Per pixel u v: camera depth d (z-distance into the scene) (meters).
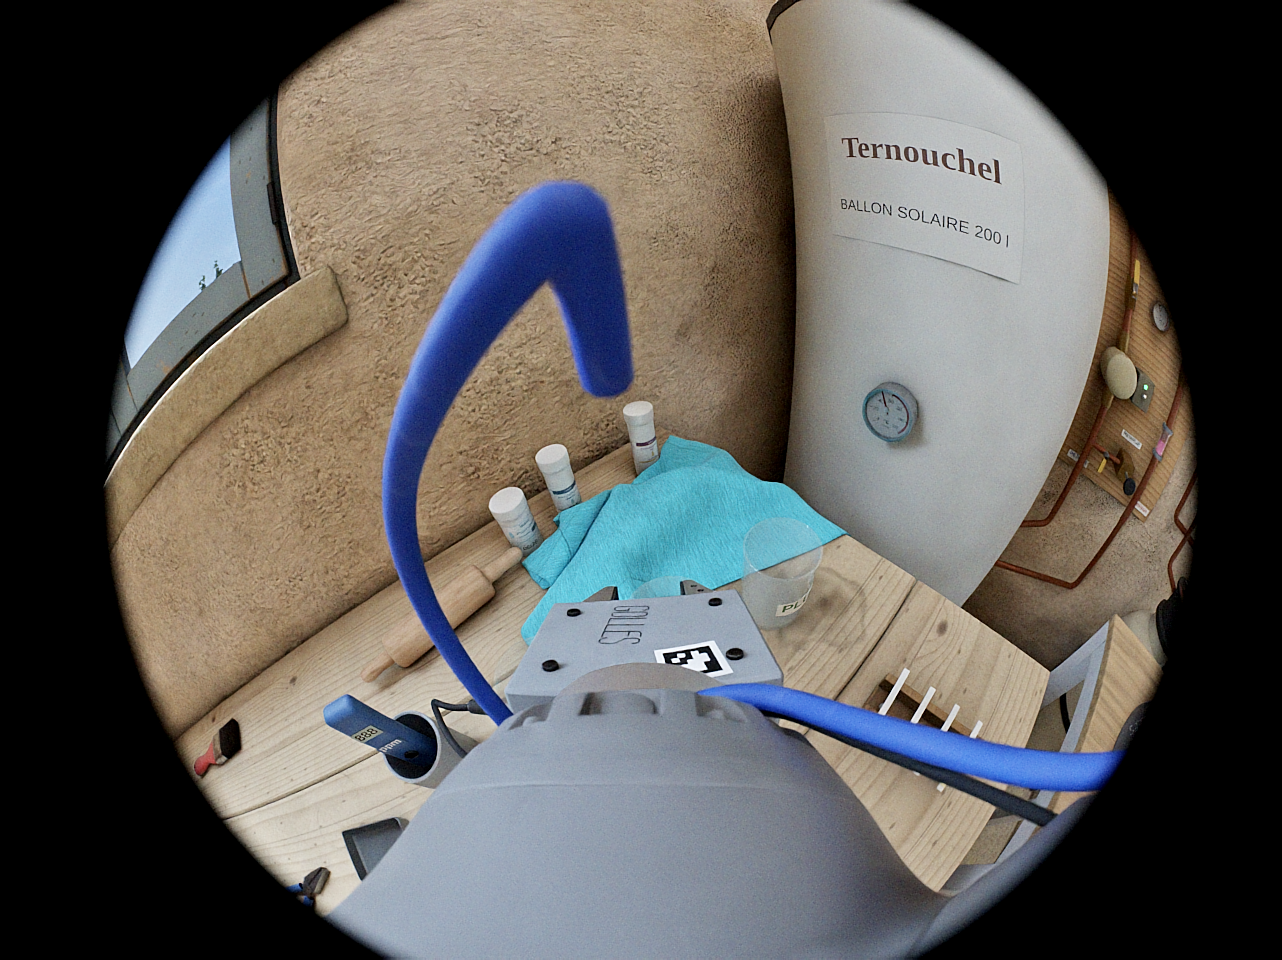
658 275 0.487
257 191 0.139
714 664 0.114
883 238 0.294
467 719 0.271
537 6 0.145
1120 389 0.264
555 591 0.345
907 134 0.187
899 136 0.196
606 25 0.208
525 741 0.052
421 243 0.280
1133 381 0.225
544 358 0.432
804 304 0.496
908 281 0.300
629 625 0.148
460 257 0.315
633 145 0.351
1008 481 0.346
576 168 0.326
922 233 0.253
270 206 0.165
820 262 0.408
